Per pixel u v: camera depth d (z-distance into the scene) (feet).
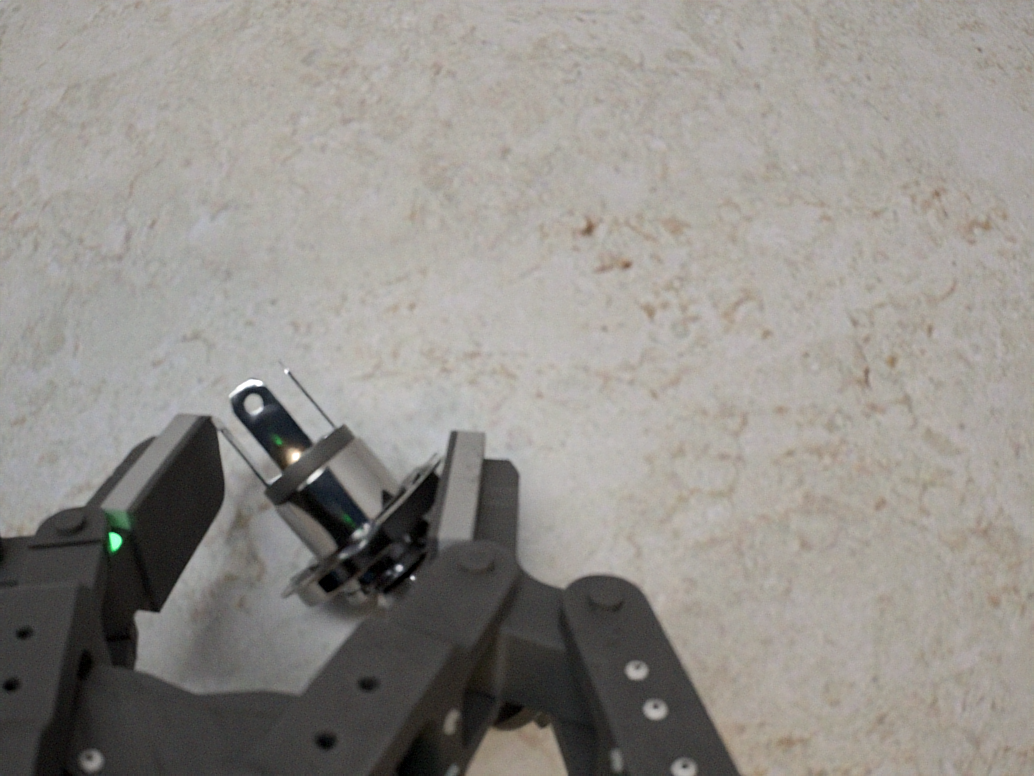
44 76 0.680
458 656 0.296
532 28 0.687
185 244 0.628
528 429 0.588
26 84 0.678
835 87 0.675
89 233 0.631
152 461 0.429
